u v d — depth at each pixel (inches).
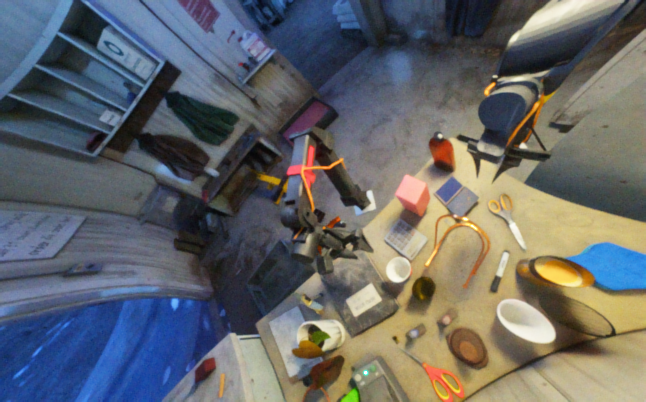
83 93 60.87
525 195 24.34
